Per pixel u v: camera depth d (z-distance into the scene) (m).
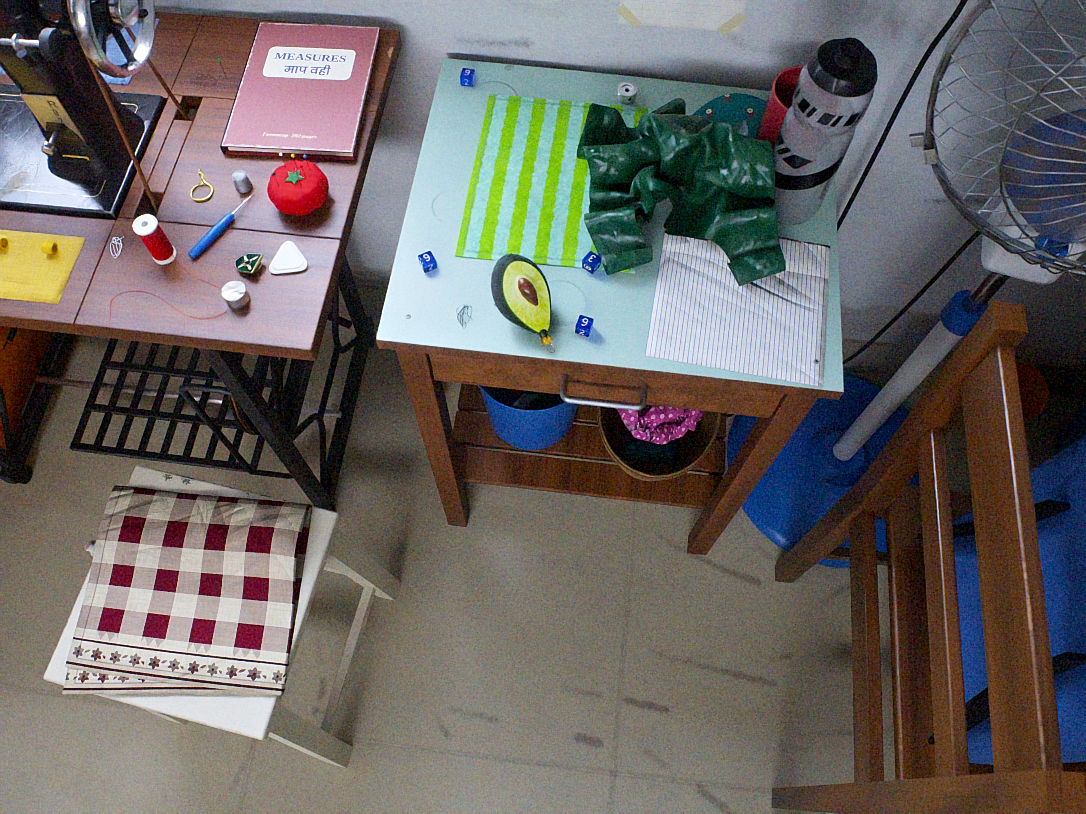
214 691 0.999
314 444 1.625
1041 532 0.814
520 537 1.554
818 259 0.954
